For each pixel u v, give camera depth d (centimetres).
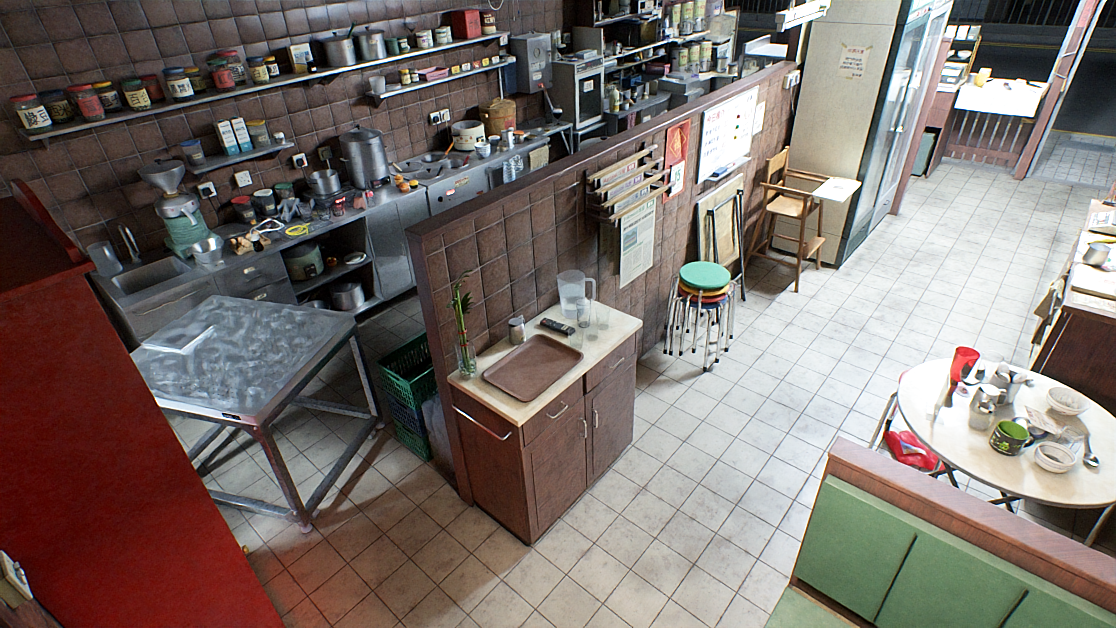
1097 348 252.9
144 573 153.5
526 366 239.0
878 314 399.1
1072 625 136.8
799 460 296.9
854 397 332.8
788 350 371.7
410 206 416.7
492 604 242.3
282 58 374.5
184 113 343.9
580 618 235.4
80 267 118.6
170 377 256.1
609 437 281.0
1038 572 141.1
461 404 242.0
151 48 321.3
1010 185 565.4
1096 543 250.4
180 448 149.4
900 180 508.3
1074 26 511.4
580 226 273.0
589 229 276.9
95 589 145.1
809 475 288.7
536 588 247.1
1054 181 567.6
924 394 229.2
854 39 374.5
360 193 404.6
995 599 147.3
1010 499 211.6
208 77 346.8
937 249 469.2
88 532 139.2
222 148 360.3
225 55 339.0
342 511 285.8
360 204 386.3
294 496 262.4
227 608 177.6
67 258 121.5
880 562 166.9
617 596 242.2
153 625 160.6
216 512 163.6
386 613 241.5
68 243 119.0
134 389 136.2
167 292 311.9
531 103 558.1
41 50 288.3
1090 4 489.2
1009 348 361.5
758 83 364.1
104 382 130.9
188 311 325.4
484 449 246.4
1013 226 494.8
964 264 447.6
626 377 272.7
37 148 299.6
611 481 292.2
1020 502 269.3
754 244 461.9
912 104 424.2
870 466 161.5
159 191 347.5
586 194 265.6
